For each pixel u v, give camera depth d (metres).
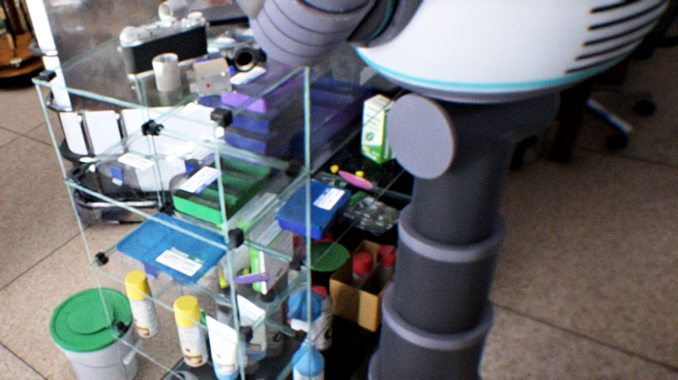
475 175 0.599
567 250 1.823
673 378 1.425
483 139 0.565
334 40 0.469
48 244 2.338
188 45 0.866
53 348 1.871
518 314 1.659
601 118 2.199
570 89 2.030
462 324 0.719
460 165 0.583
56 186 2.698
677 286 1.641
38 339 1.916
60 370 1.791
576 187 2.055
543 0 0.422
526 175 2.158
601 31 0.429
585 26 0.425
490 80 0.469
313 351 1.329
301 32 0.460
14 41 3.786
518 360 1.540
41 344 1.895
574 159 2.184
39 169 2.860
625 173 2.069
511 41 0.438
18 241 2.392
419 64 0.489
